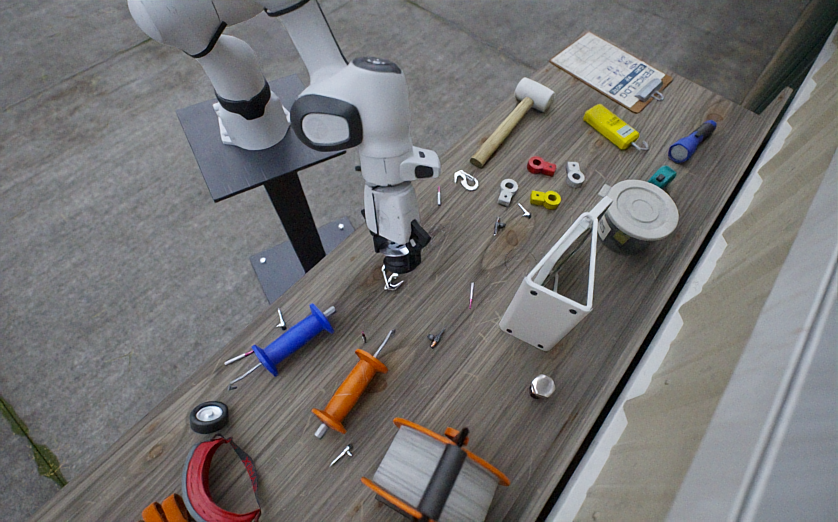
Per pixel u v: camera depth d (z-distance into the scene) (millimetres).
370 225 775
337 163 2157
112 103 2272
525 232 983
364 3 2837
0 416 1512
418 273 917
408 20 2773
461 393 800
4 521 1363
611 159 1110
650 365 727
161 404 761
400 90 599
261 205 2009
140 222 1928
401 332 851
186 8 742
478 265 934
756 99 2041
